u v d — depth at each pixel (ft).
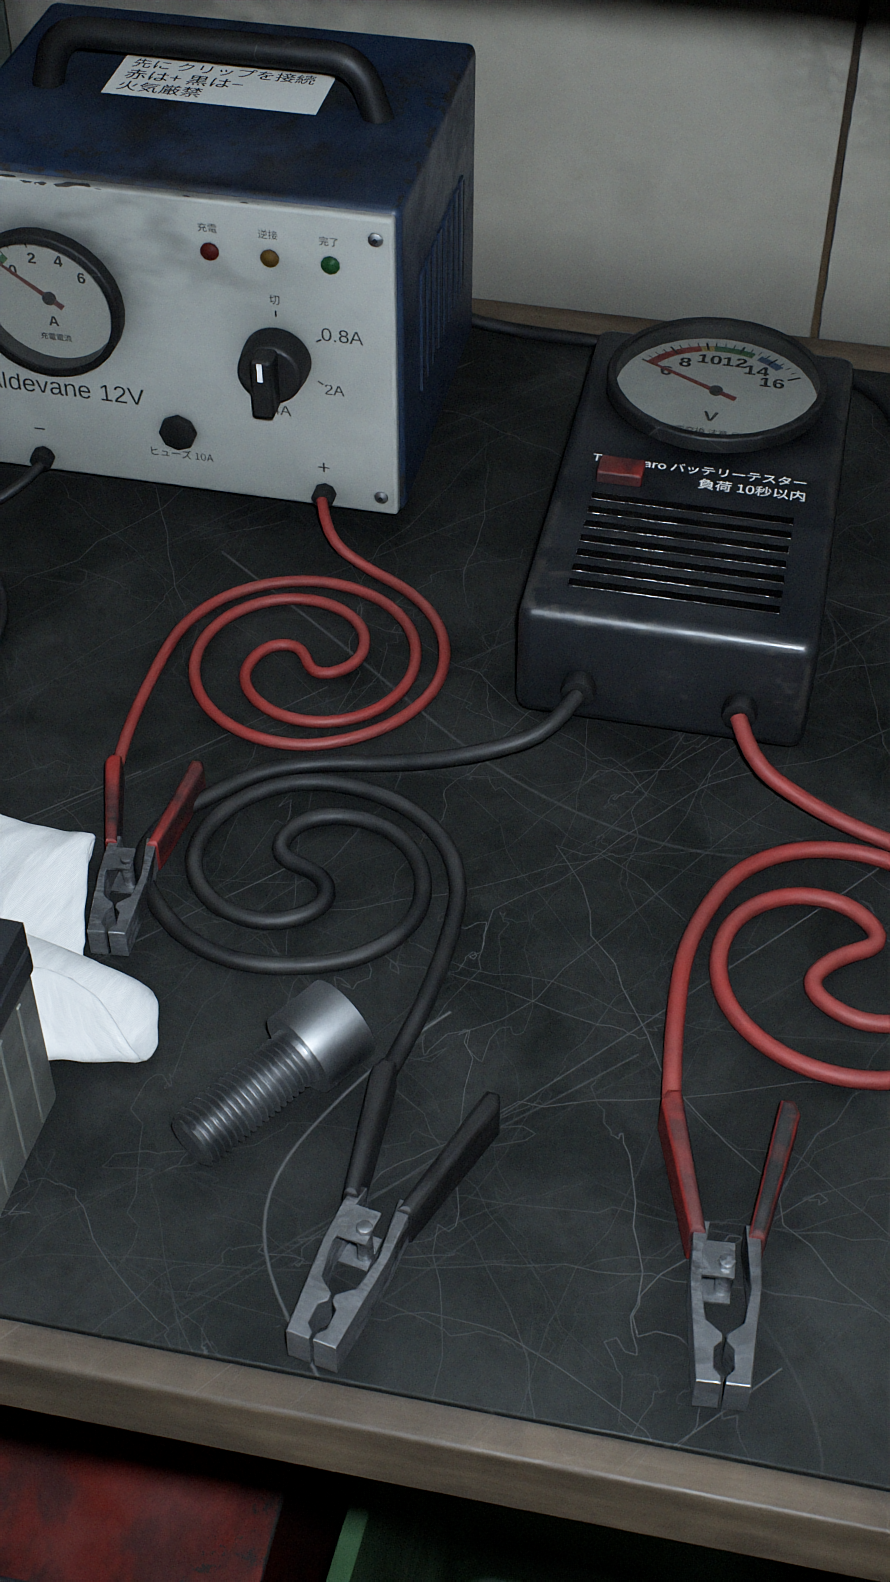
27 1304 2.006
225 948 2.306
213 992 2.286
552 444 3.030
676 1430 1.916
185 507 2.916
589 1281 2.028
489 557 2.839
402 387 2.723
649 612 2.461
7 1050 2.013
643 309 3.309
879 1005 2.278
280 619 2.743
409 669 2.650
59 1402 2.013
